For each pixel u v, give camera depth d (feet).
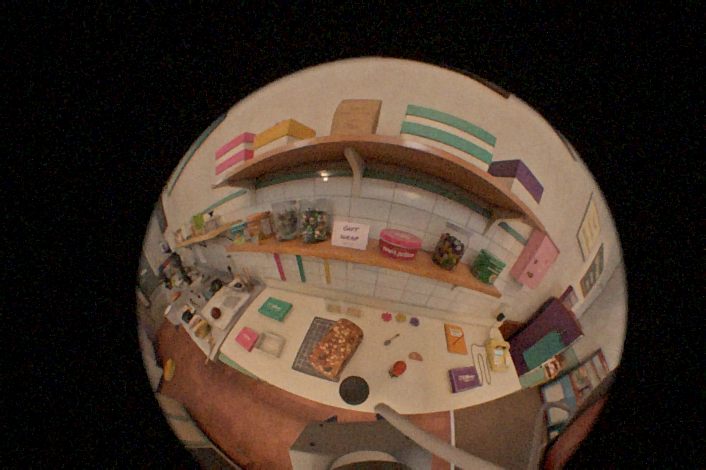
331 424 0.361
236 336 1.291
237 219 1.186
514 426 2.238
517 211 0.664
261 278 2.201
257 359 1.269
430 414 3.251
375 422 0.406
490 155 0.356
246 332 1.412
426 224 1.384
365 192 1.173
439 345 2.095
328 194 1.179
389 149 0.555
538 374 2.054
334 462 0.165
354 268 1.941
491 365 1.821
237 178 0.499
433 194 1.111
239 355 1.174
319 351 1.307
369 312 2.376
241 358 1.161
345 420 2.833
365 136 0.423
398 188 1.117
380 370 1.645
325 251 1.122
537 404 2.642
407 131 0.403
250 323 1.609
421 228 1.429
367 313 2.350
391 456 0.203
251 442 1.148
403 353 1.893
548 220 0.742
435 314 2.488
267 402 2.433
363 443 0.255
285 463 1.172
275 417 2.200
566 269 1.067
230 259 1.733
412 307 2.398
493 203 0.922
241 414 1.656
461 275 1.312
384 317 2.252
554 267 1.209
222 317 1.356
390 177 1.021
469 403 1.347
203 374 1.564
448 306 2.343
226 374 2.275
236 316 1.581
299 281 2.211
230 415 1.368
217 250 1.556
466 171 0.541
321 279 2.137
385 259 1.185
